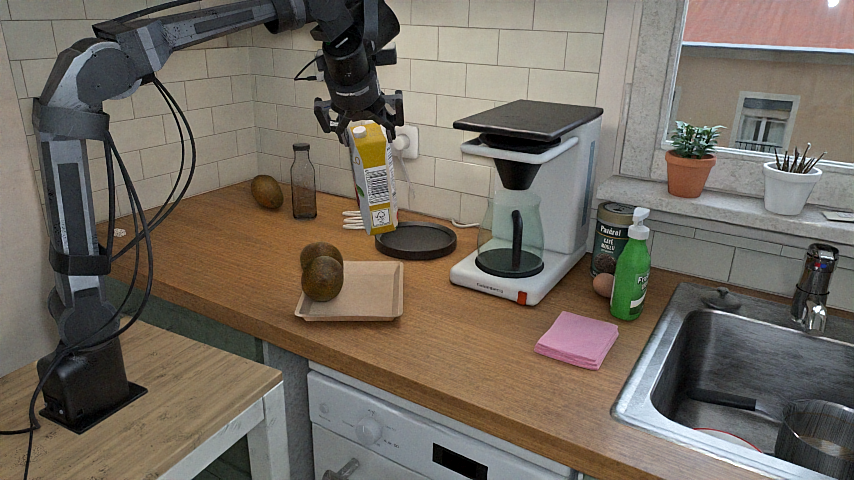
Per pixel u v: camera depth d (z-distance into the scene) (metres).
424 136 1.446
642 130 1.166
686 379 1.093
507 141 1.108
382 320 1.002
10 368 1.315
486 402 0.805
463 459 0.852
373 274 1.174
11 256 1.268
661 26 1.094
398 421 0.902
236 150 1.714
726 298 1.084
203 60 1.560
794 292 1.022
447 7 1.315
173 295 1.118
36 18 1.209
